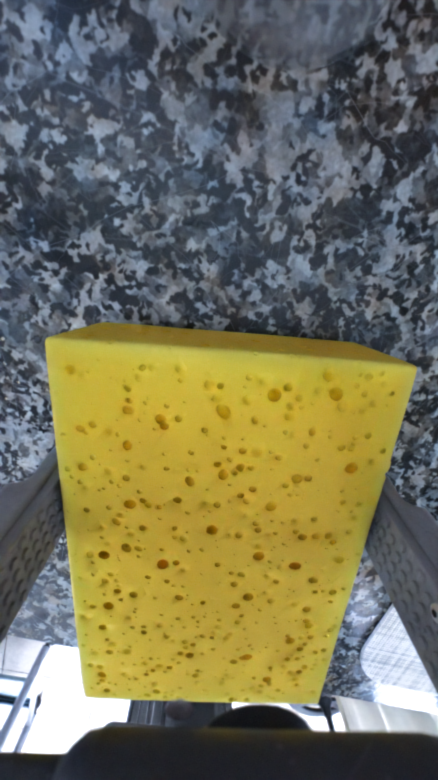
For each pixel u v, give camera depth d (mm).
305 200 102
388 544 90
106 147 97
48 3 86
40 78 91
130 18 87
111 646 113
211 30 88
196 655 115
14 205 101
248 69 91
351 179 101
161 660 116
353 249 108
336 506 94
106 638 112
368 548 100
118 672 117
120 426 84
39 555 82
